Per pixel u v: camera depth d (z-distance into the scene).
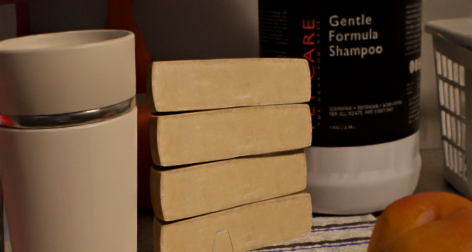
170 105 0.526
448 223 0.357
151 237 0.619
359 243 0.561
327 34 0.583
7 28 0.749
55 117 0.381
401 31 0.589
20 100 0.382
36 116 0.382
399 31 0.588
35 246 0.402
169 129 0.520
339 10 0.577
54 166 0.386
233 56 0.822
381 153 0.602
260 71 0.556
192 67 0.533
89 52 0.378
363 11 0.575
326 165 0.606
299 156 0.581
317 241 0.571
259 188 0.562
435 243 0.349
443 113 0.692
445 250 0.344
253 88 0.553
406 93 0.605
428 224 0.365
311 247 0.561
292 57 0.604
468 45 0.590
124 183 0.409
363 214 0.621
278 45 0.614
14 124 0.389
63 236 0.397
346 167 0.602
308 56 0.594
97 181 0.395
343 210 0.612
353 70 0.585
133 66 0.411
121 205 0.410
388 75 0.590
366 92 0.589
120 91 0.397
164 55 0.829
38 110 0.380
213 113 0.535
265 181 0.565
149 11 0.820
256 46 0.817
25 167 0.391
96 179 0.394
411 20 0.596
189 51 0.825
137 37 0.759
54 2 0.828
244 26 0.814
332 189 0.606
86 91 0.382
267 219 0.566
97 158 0.392
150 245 0.602
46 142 0.383
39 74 0.376
